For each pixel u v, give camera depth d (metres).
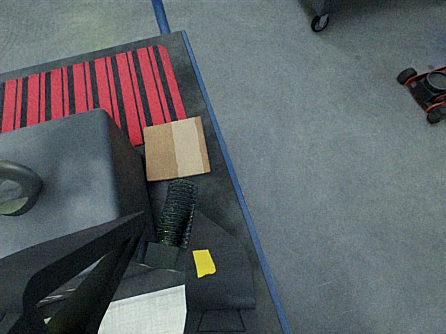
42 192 0.277
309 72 1.313
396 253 0.932
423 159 1.084
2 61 1.436
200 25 1.498
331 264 0.925
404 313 0.853
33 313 0.069
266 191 1.052
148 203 0.406
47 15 1.594
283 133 1.166
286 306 0.875
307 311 0.866
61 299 0.359
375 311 0.858
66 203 0.270
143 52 0.571
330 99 1.236
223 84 1.302
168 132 0.473
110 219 0.262
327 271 0.916
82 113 0.321
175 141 0.467
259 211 1.018
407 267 0.911
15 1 1.668
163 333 0.346
